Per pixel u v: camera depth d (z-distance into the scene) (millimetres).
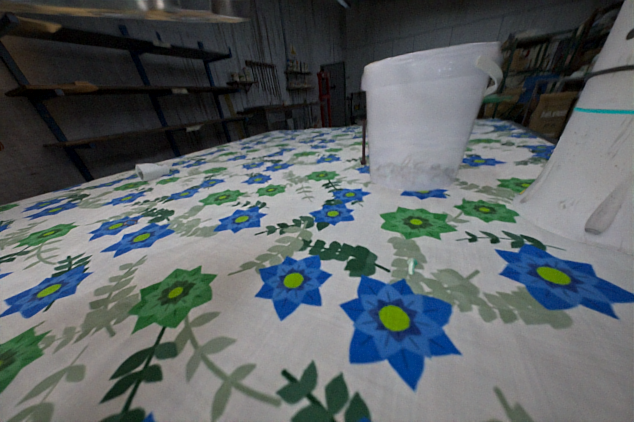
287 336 160
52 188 1772
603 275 178
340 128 1231
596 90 198
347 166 538
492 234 241
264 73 3802
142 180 609
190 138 2793
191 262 254
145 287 224
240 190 463
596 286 170
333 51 6570
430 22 6403
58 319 198
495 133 692
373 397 123
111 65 2007
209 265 245
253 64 3542
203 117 2923
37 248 326
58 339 179
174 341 166
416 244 239
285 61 4439
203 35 2780
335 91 6057
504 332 146
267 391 131
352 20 7131
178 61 2540
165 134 2514
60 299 221
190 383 139
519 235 234
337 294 190
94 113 1944
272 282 211
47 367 159
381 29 6942
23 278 261
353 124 7422
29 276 263
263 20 3720
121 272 251
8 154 1562
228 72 3202
